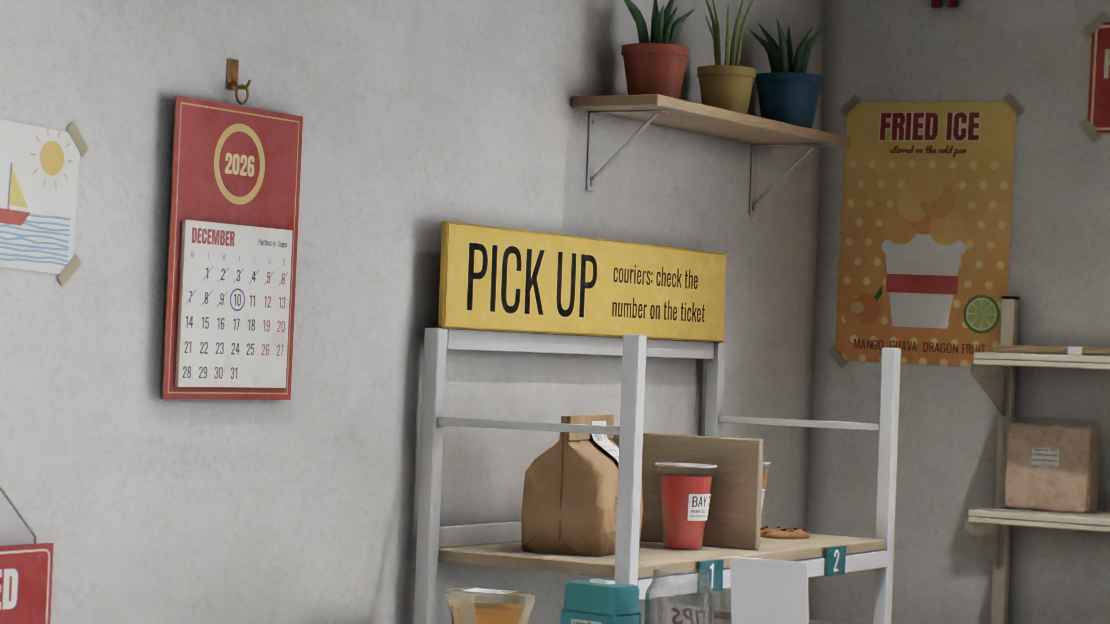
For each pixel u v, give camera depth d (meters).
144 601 3.100
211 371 3.165
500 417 3.796
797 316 4.676
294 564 3.362
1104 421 4.435
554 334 3.867
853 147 4.707
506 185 3.795
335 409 3.433
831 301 4.721
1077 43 4.485
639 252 4.067
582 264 3.911
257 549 3.292
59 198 2.951
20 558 2.869
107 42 3.018
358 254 3.471
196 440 3.179
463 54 3.686
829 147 4.734
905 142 4.651
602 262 3.965
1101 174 4.453
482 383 3.751
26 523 2.876
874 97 4.689
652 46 3.956
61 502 2.967
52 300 2.946
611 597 3.185
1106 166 4.449
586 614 3.208
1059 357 4.246
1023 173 4.530
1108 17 4.457
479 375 3.743
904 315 4.640
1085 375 4.456
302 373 3.367
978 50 4.584
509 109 3.798
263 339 3.254
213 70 3.191
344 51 3.432
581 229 3.990
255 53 3.264
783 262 4.620
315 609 3.404
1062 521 4.233
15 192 2.887
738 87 4.183
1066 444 4.343
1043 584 4.483
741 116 4.111
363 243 3.481
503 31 3.778
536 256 3.794
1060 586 4.467
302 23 3.349
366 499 3.501
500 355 3.792
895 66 4.669
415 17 3.577
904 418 4.635
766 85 4.392
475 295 3.651
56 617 2.964
